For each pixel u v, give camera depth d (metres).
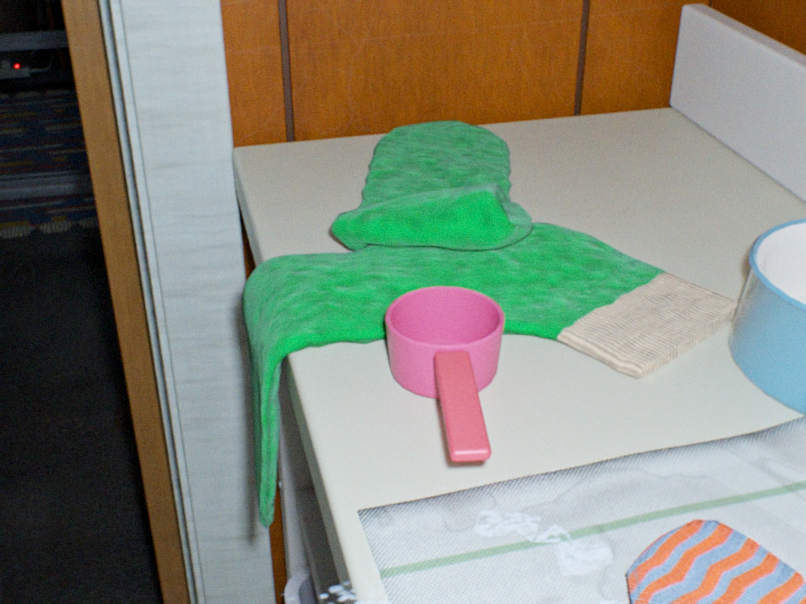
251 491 0.785
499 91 0.686
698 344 0.444
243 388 0.737
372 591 0.320
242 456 0.766
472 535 0.340
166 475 1.005
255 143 0.661
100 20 0.780
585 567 0.328
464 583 0.322
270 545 0.834
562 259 0.488
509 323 0.446
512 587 0.320
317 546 0.692
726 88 0.631
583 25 0.682
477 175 0.583
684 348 0.436
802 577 0.313
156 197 0.654
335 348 0.441
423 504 0.353
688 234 0.536
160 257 0.676
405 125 0.681
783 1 0.613
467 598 0.316
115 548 1.599
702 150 0.637
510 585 0.321
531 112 0.700
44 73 3.645
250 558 0.818
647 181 0.595
